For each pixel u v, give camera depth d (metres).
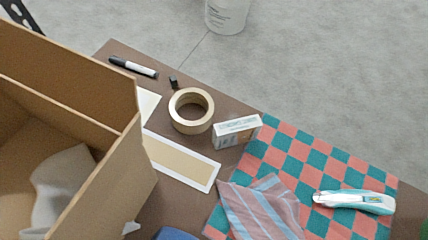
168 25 1.924
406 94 1.783
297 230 0.470
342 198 0.520
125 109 0.303
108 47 0.680
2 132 0.516
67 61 0.282
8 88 0.437
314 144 0.588
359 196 0.524
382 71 1.867
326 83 1.775
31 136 0.545
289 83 1.751
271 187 0.530
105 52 0.672
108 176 0.263
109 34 1.838
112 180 0.290
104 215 0.336
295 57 1.868
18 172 0.507
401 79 1.844
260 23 2.009
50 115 0.465
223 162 0.554
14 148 0.529
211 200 0.515
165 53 1.794
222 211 0.505
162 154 0.548
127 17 1.931
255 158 0.563
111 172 0.266
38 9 1.902
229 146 0.569
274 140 0.587
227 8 1.701
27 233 0.402
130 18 1.929
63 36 1.798
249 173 0.546
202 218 0.498
